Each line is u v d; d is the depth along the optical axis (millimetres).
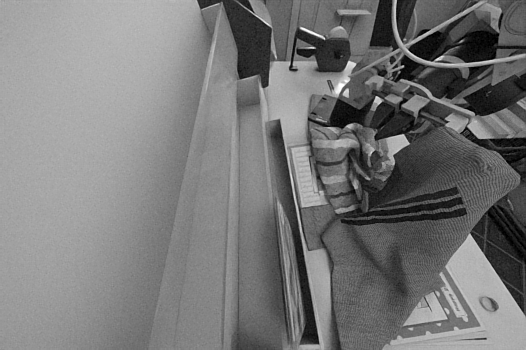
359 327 252
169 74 140
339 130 368
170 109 133
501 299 286
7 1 58
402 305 253
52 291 56
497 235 1072
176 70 152
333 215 343
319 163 328
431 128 1359
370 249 284
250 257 211
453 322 266
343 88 422
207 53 235
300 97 574
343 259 307
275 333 170
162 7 148
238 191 260
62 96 68
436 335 258
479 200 200
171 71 144
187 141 149
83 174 70
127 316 77
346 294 283
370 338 245
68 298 59
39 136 59
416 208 234
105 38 90
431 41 1496
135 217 89
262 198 247
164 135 121
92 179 73
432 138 257
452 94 282
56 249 59
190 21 199
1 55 54
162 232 104
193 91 176
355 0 1428
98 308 67
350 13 1410
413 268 247
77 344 59
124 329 75
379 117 324
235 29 323
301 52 614
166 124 126
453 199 210
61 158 64
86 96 76
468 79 290
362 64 375
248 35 331
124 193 85
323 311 274
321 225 338
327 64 636
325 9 1470
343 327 253
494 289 293
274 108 542
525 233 969
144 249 91
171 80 142
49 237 57
